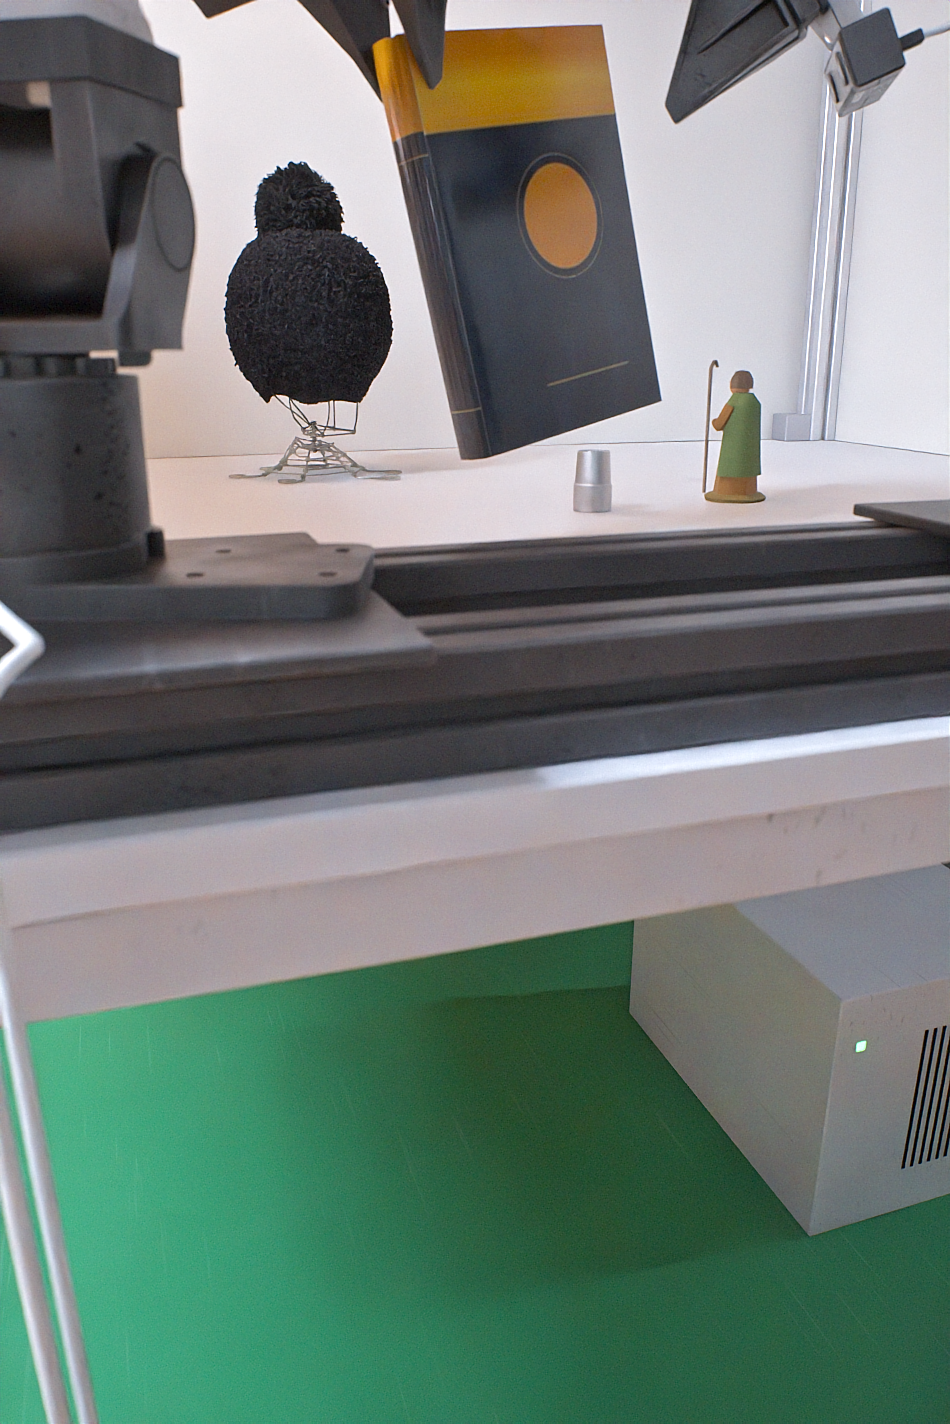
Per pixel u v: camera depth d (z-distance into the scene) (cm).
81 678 26.0
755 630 33.5
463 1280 95.9
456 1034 131.2
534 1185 107.1
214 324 124.0
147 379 123.5
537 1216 103.2
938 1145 102.1
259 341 98.0
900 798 37.3
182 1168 109.2
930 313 129.6
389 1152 111.6
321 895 31.4
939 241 126.8
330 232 99.0
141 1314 92.1
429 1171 109.0
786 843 36.3
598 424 142.5
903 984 94.1
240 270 98.2
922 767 35.9
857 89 54.0
